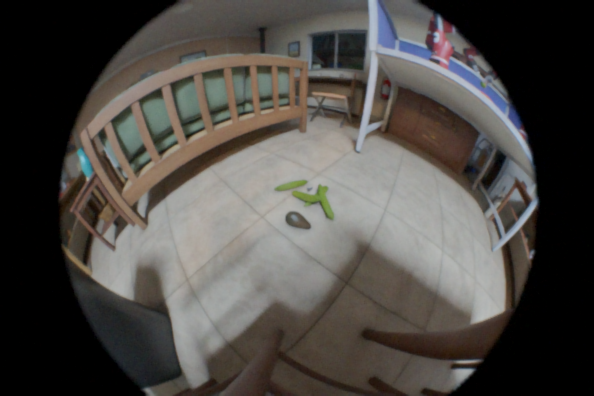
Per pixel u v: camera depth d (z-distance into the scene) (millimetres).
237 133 825
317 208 641
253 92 707
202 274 416
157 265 396
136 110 206
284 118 1057
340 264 464
